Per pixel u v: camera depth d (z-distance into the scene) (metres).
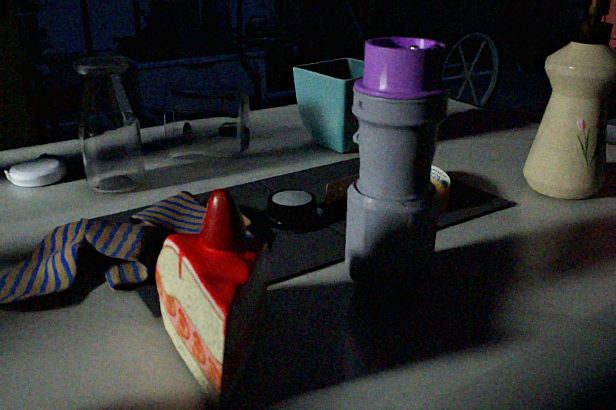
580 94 0.517
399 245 0.367
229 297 0.283
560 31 4.328
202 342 0.301
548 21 5.042
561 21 4.304
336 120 0.630
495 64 3.085
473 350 0.349
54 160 0.595
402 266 0.374
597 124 0.526
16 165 0.581
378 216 0.362
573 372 0.343
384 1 2.642
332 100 0.624
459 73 3.037
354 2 2.814
